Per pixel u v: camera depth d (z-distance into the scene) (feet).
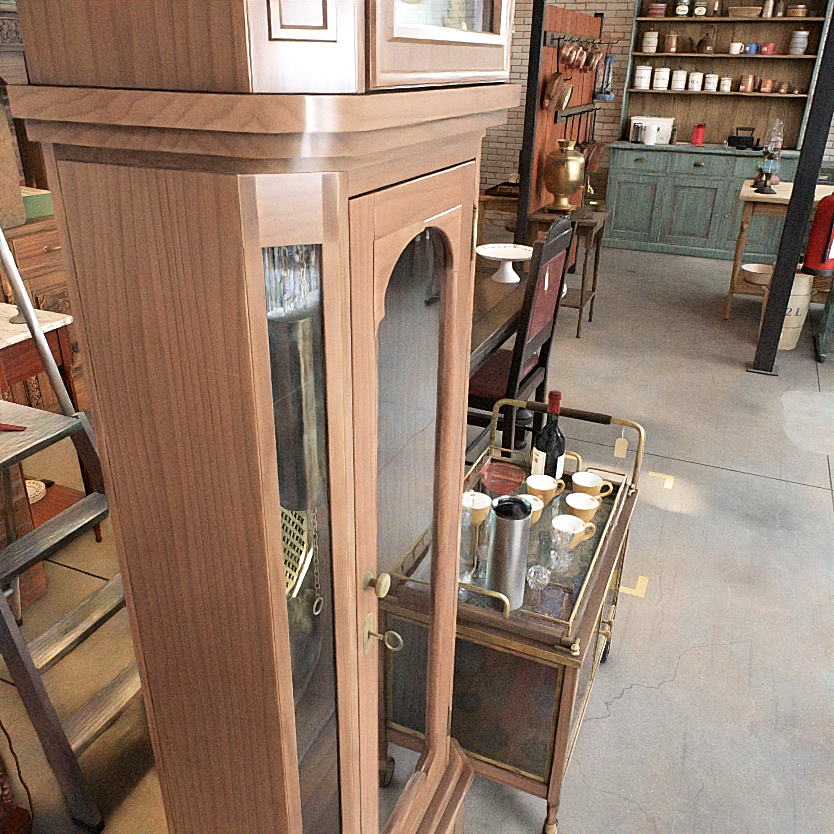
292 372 2.729
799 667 6.966
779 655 7.103
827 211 12.174
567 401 12.290
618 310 16.808
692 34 20.756
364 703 3.089
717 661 7.018
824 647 7.211
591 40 15.882
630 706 6.511
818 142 11.907
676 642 7.238
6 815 5.185
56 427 5.396
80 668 6.797
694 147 20.633
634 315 16.499
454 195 2.944
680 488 9.850
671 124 21.250
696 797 5.716
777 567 8.343
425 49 2.246
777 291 12.985
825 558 8.510
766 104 20.709
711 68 20.896
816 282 15.970
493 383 8.890
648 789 5.771
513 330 9.194
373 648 3.065
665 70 20.921
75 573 8.029
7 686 6.589
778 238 20.563
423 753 4.221
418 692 3.904
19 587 7.396
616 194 21.794
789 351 14.611
